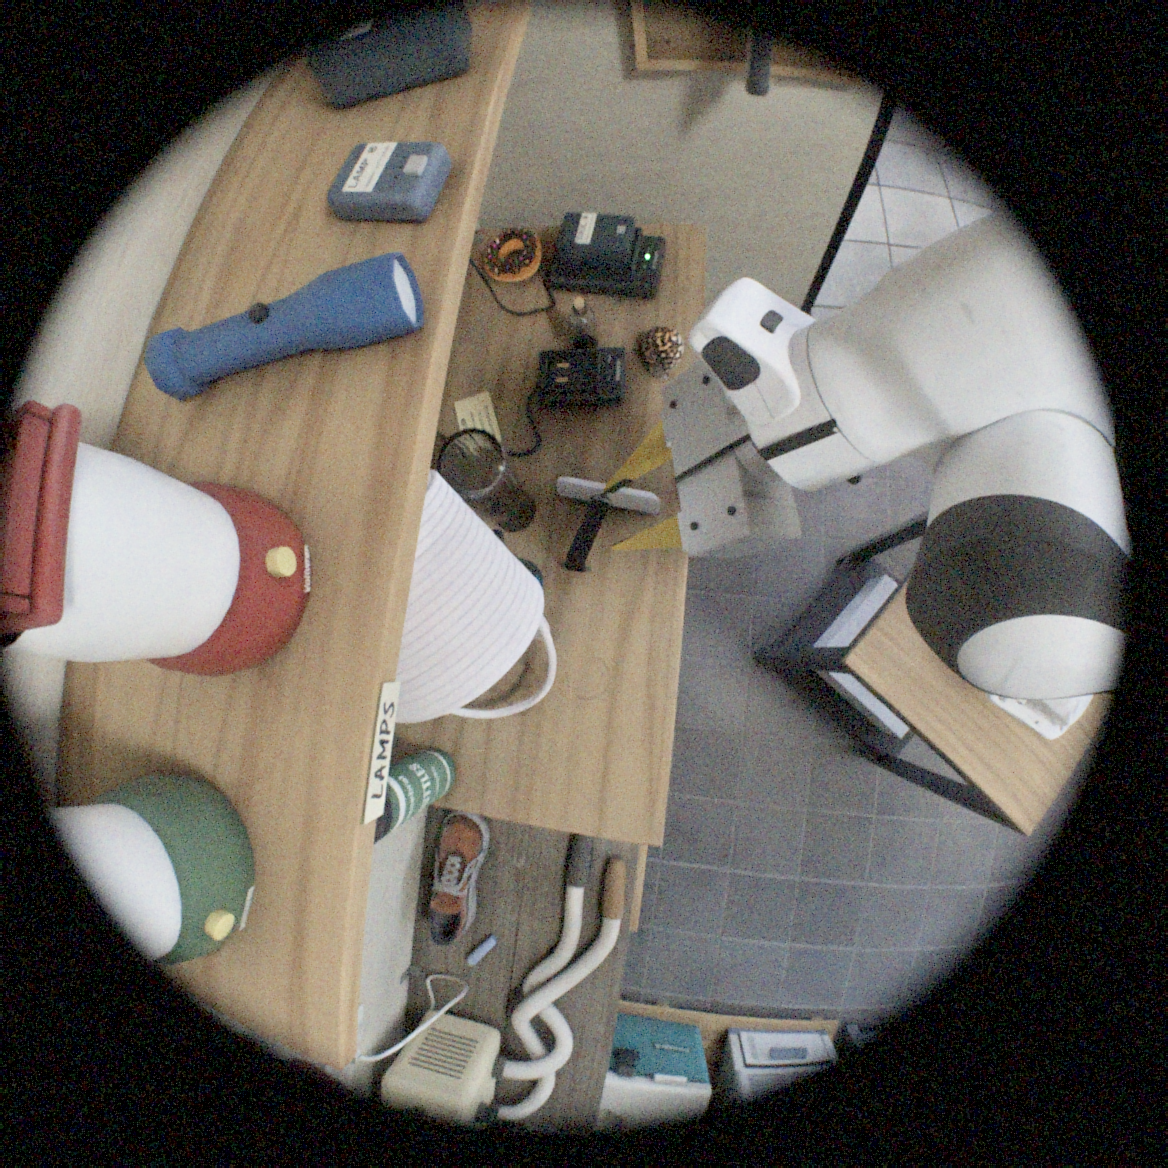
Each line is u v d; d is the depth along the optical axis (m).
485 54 0.314
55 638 0.144
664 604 0.687
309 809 0.237
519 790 0.675
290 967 0.225
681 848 1.390
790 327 0.263
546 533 0.732
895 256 1.589
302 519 0.266
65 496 0.132
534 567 0.709
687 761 1.430
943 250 0.182
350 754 0.239
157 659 0.214
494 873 0.877
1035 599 0.160
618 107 0.641
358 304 0.242
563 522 0.731
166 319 0.316
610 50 0.555
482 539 0.501
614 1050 1.121
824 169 0.683
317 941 0.225
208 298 0.311
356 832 0.232
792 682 1.294
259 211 0.319
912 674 0.742
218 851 0.214
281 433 0.279
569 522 0.730
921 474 1.456
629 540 0.433
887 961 1.229
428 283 0.280
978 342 0.175
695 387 0.336
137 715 0.264
